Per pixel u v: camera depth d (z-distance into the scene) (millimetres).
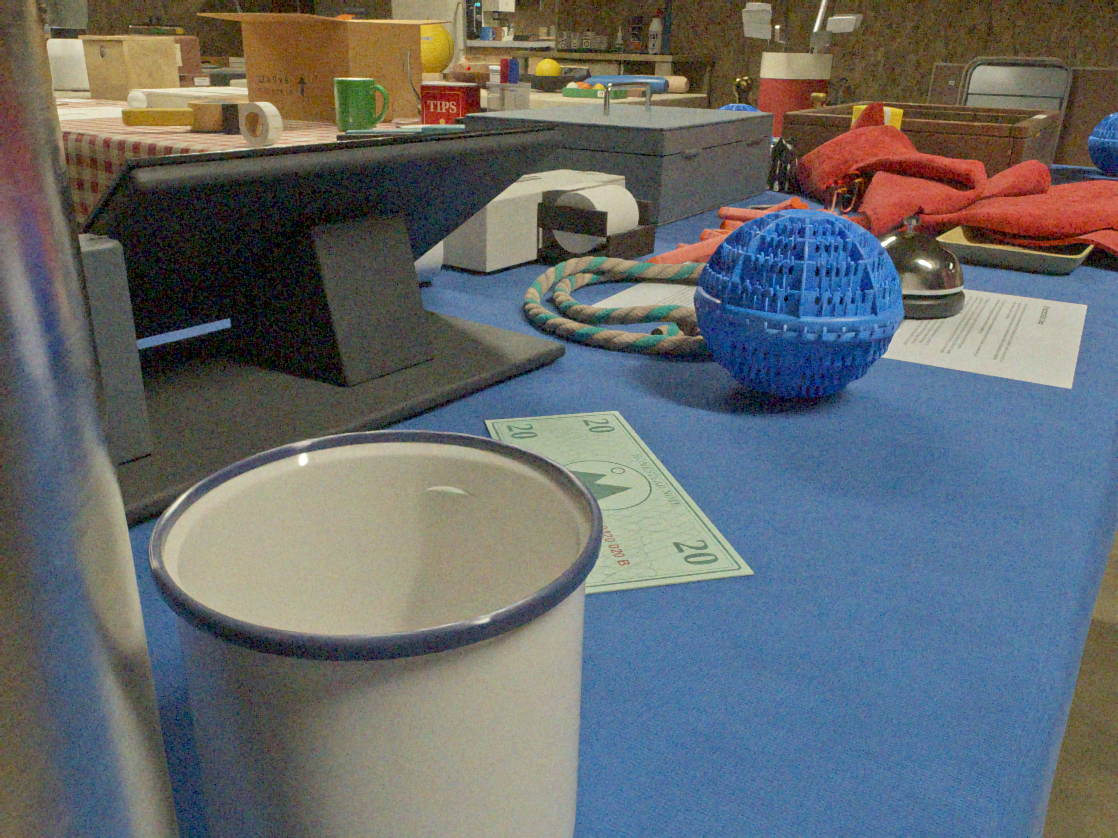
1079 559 344
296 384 461
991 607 308
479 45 6846
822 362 445
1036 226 851
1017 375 529
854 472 404
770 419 460
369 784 164
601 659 278
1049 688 276
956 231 859
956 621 300
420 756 163
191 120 1732
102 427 90
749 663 278
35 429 76
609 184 830
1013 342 589
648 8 5351
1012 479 401
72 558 82
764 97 2936
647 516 361
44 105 78
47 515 78
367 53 1951
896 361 549
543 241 770
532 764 180
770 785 232
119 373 359
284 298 467
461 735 165
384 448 228
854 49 4808
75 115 2035
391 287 477
